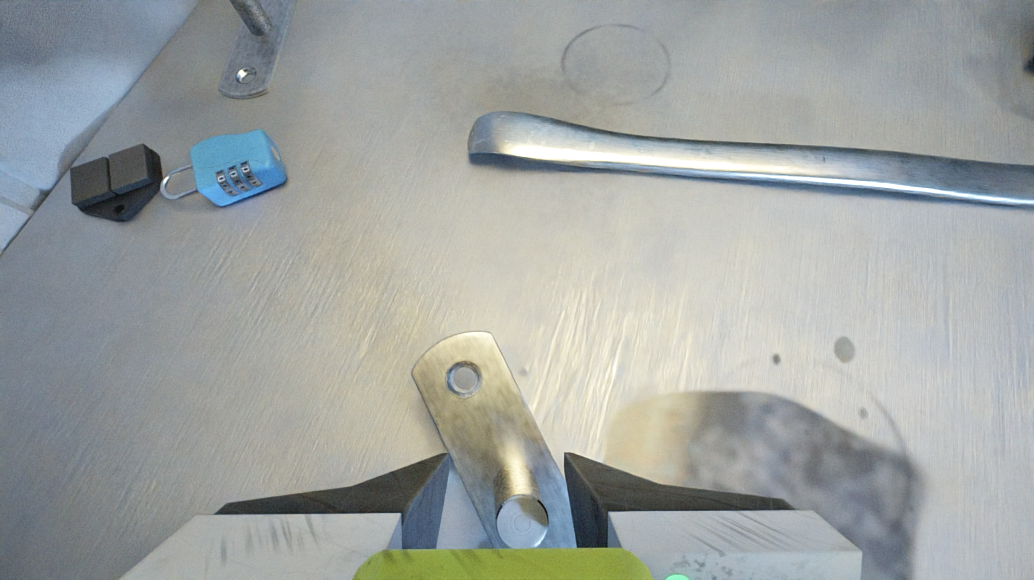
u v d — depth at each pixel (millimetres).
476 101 237
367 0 269
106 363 196
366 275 204
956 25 236
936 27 236
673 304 191
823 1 248
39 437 187
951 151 209
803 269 193
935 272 189
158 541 170
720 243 200
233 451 180
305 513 82
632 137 213
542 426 176
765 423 172
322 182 224
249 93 244
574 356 186
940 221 197
